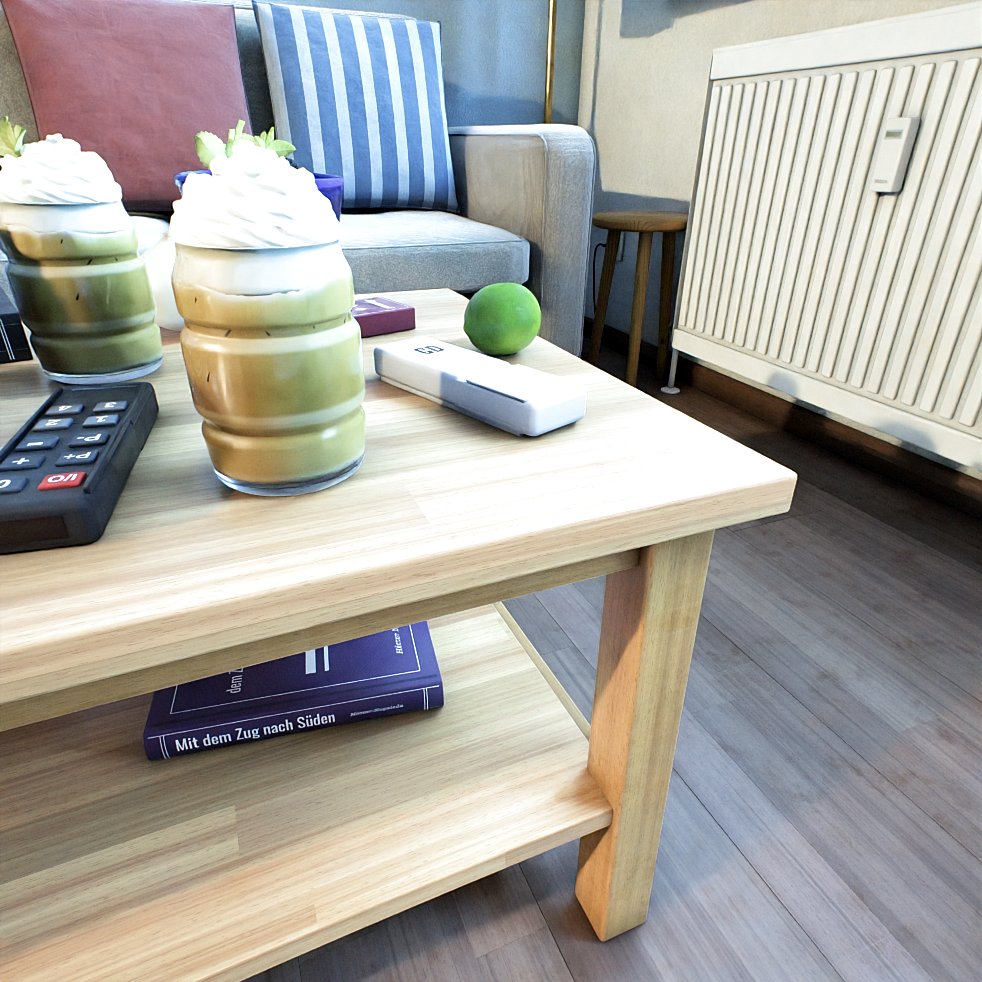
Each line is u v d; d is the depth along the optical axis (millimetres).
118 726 552
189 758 524
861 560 1056
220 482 349
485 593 359
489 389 412
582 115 2068
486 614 681
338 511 323
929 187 1036
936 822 657
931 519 1171
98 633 248
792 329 1308
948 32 982
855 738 744
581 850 555
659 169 1786
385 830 470
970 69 964
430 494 339
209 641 267
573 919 570
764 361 1389
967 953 556
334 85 1411
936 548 1089
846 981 535
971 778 702
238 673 565
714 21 1539
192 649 265
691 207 1512
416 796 494
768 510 367
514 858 464
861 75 1115
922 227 1055
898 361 1124
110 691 298
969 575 1023
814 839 637
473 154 1530
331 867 447
